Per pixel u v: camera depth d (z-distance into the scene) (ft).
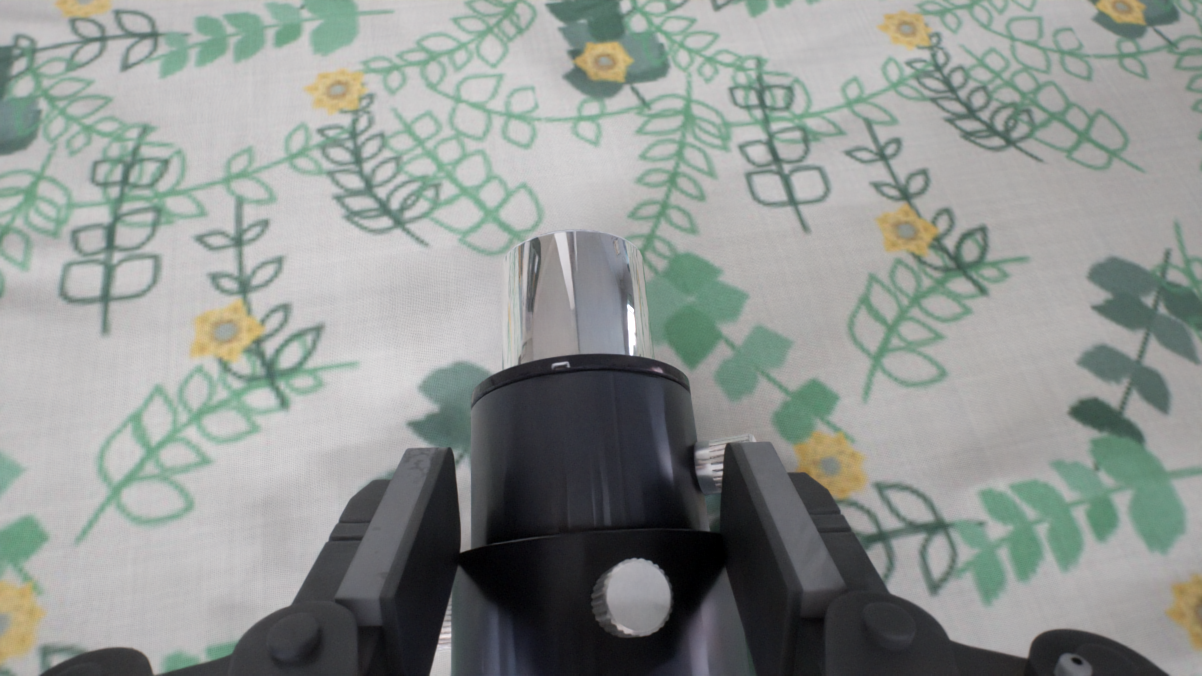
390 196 0.617
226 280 0.574
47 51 0.665
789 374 0.565
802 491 0.337
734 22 0.730
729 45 0.715
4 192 0.598
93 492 0.498
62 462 0.506
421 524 0.297
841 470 0.534
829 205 0.638
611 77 0.689
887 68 0.714
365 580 0.261
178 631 0.464
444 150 0.641
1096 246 0.635
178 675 0.236
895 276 0.610
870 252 0.619
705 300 0.590
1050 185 0.661
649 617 0.288
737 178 0.645
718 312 0.586
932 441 0.548
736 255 0.610
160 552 0.484
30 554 0.479
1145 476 0.545
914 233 0.630
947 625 0.491
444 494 0.345
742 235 0.619
